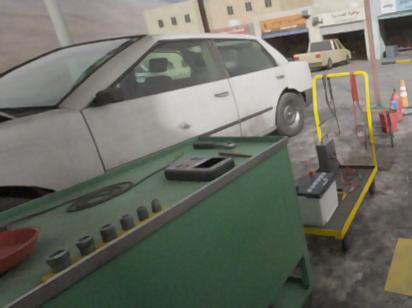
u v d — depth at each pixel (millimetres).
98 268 470
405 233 1545
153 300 548
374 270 1314
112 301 487
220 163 772
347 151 2891
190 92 2228
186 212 617
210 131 2358
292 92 3872
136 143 1819
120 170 873
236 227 750
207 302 657
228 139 1084
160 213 560
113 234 522
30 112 1536
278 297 1081
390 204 1848
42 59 2423
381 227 1621
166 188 728
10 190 1475
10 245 530
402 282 1228
